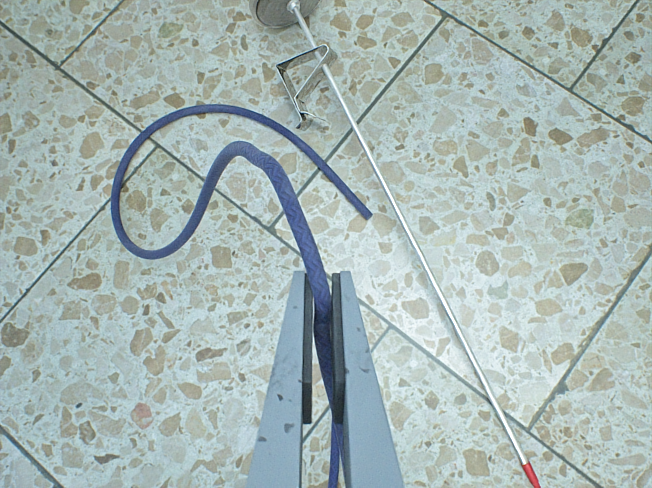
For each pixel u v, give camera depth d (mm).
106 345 255
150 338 254
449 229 258
